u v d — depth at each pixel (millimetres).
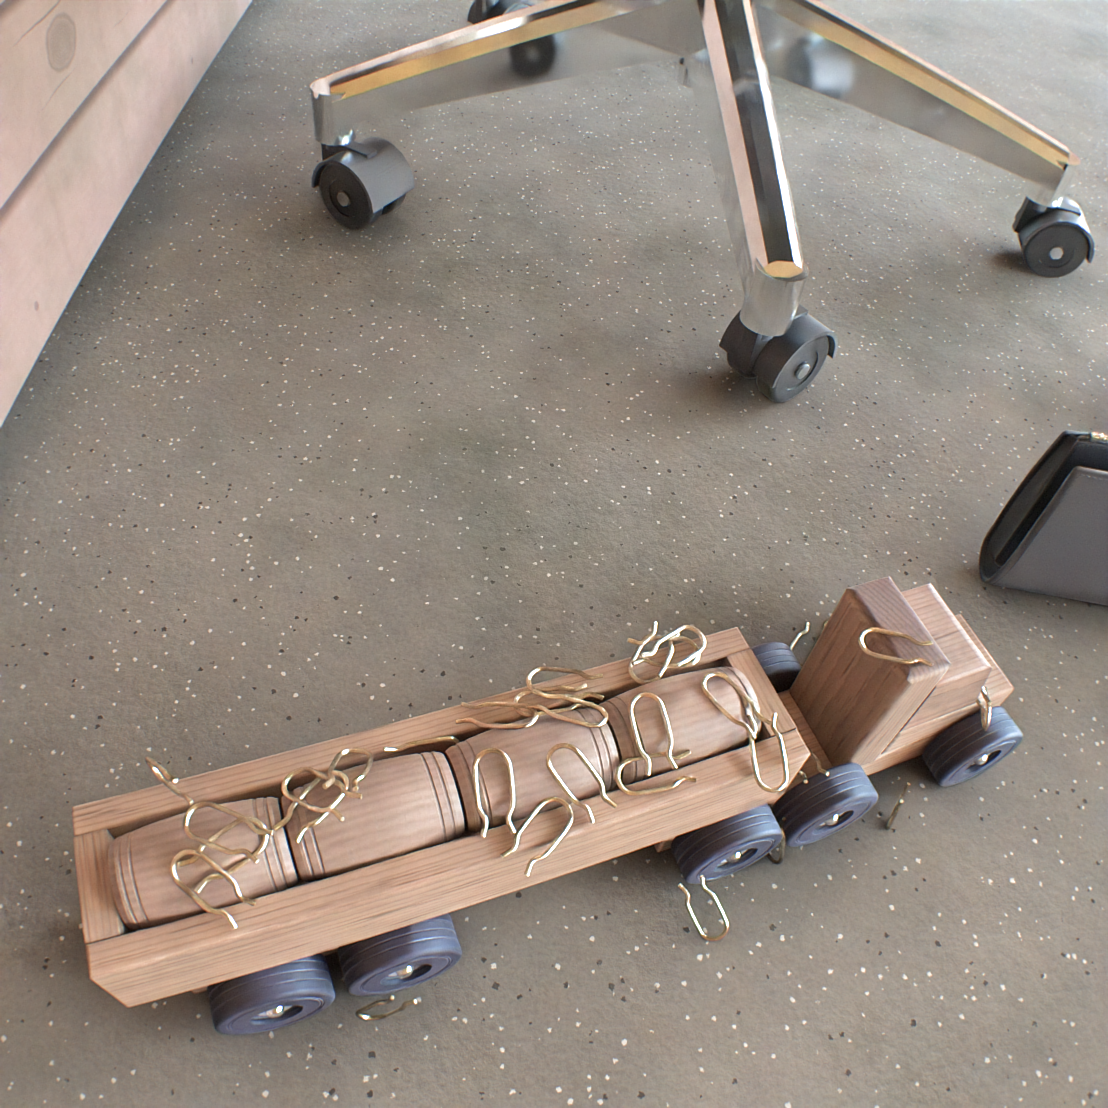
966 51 1215
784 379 635
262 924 312
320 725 471
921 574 571
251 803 332
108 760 446
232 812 319
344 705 479
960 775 463
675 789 359
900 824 461
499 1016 388
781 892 434
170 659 487
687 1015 394
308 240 749
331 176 730
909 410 674
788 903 431
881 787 474
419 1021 384
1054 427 679
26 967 378
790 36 730
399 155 739
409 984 386
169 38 753
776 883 437
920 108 744
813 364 652
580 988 399
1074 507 493
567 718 361
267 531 549
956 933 426
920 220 865
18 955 381
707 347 699
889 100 747
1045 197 768
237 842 317
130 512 549
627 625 528
